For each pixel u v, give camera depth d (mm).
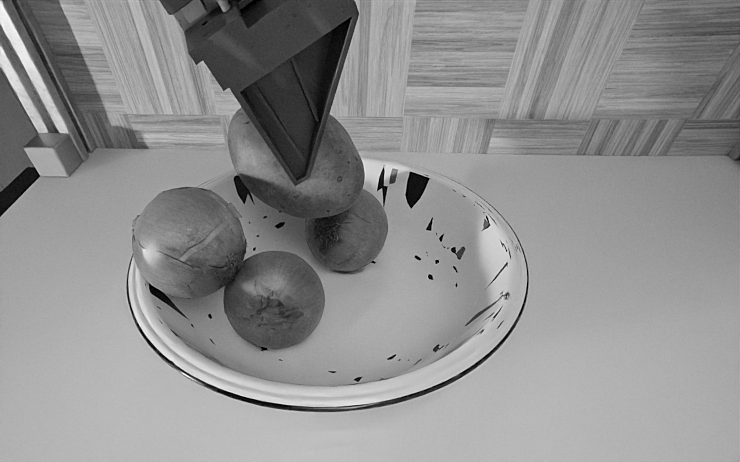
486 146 547
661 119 517
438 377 236
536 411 303
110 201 478
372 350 337
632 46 461
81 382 317
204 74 490
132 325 355
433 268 382
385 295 377
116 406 304
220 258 262
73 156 518
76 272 399
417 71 482
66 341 343
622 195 489
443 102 507
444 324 340
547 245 427
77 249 421
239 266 280
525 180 510
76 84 503
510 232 325
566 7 436
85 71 492
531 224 451
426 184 382
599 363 331
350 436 290
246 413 301
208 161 538
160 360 331
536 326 356
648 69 477
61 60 485
